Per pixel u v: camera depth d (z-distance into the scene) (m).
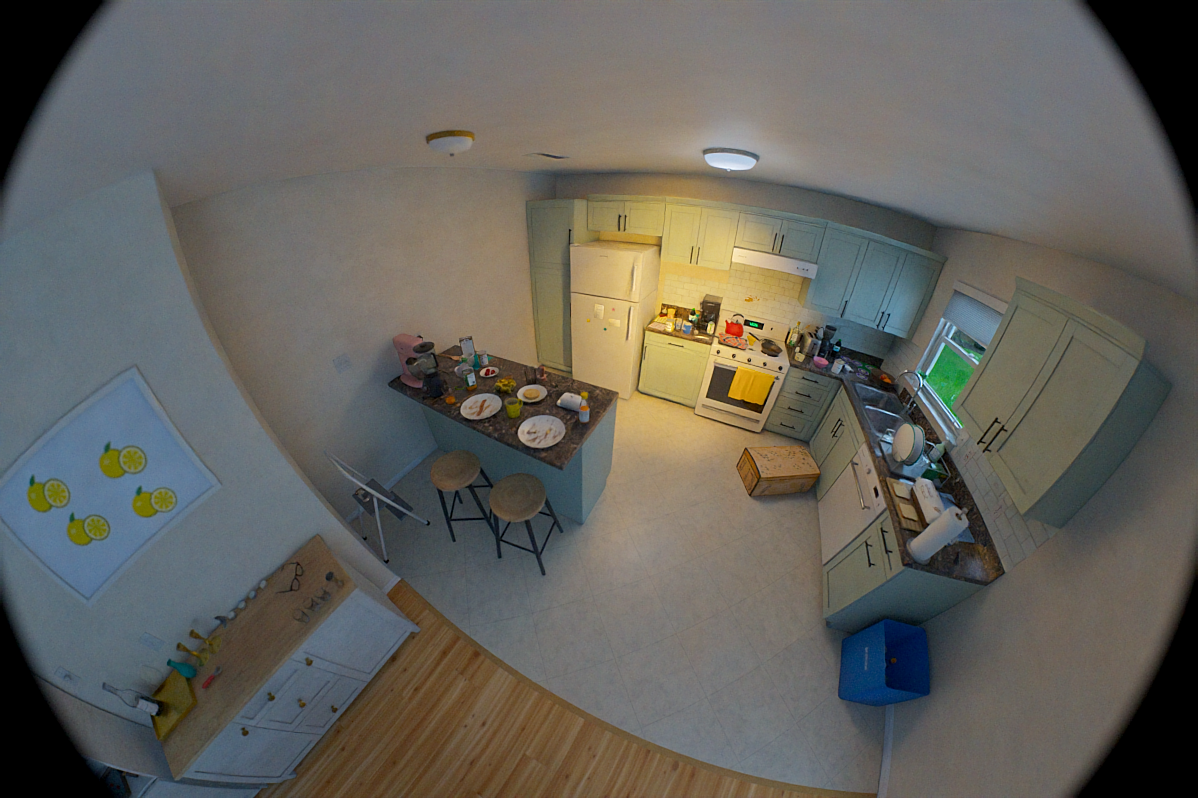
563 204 2.650
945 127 0.337
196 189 0.544
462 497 2.277
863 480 1.525
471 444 2.292
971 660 0.545
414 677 1.175
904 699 0.724
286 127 0.493
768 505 2.213
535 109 0.862
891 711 0.795
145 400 0.403
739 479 2.460
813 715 0.956
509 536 2.017
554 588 1.717
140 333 0.364
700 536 2.023
